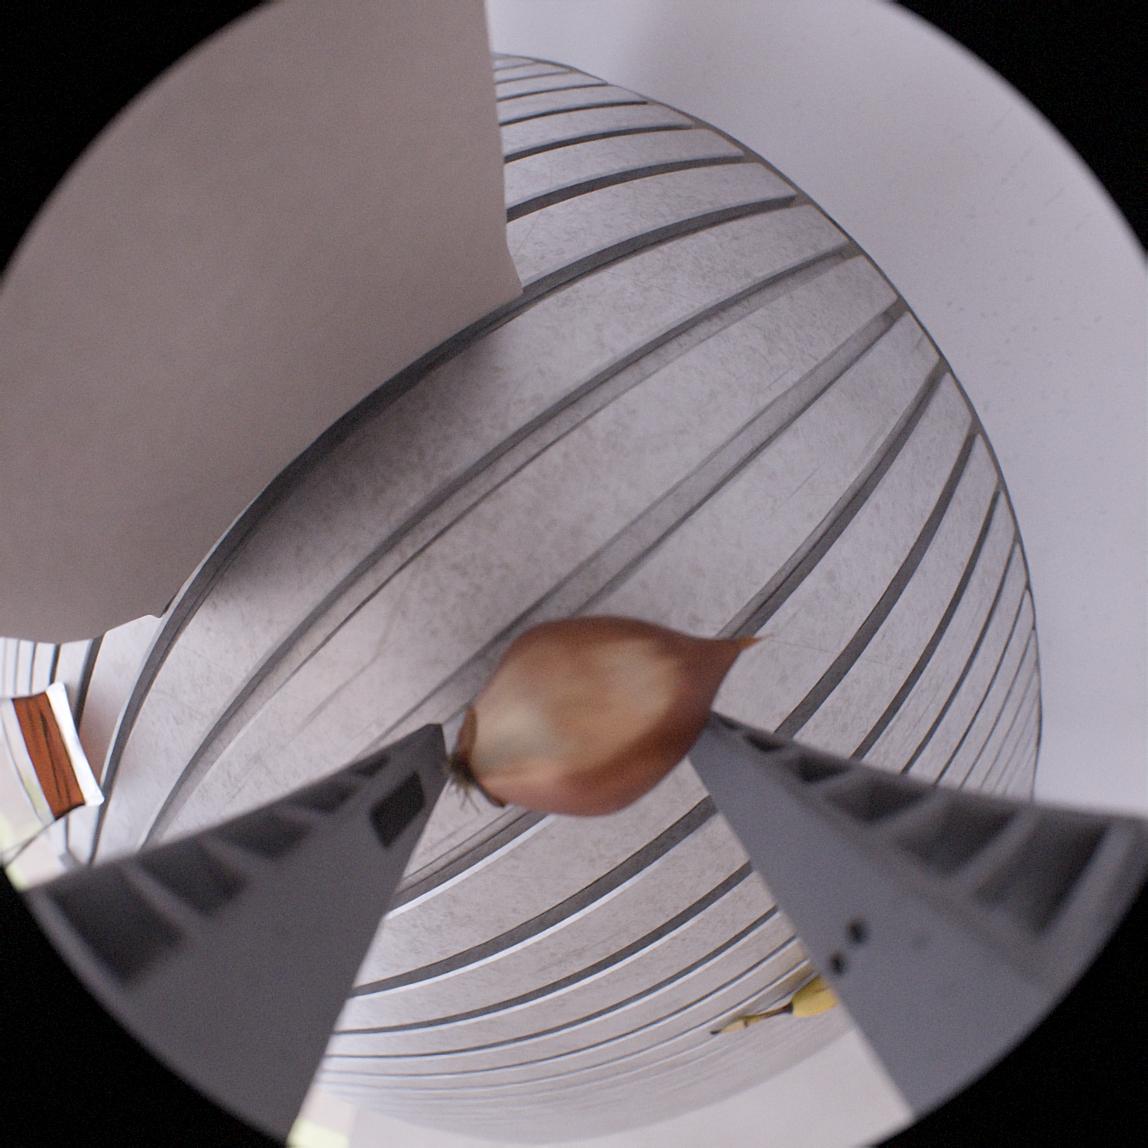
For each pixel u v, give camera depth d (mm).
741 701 108
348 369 54
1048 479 103
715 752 73
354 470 95
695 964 109
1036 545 130
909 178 66
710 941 105
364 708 94
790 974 112
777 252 117
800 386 128
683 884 104
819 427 114
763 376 112
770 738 64
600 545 103
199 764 92
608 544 104
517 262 102
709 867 105
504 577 100
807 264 128
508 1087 86
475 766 70
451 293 61
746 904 107
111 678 75
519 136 104
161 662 92
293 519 92
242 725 97
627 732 62
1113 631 65
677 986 103
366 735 93
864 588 115
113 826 63
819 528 126
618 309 106
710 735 76
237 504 62
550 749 61
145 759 76
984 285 77
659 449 106
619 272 107
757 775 54
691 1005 107
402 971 89
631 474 105
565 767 60
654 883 103
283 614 91
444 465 98
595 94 111
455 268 54
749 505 109
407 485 97
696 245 111
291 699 90
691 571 106
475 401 100
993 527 133
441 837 95
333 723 92
